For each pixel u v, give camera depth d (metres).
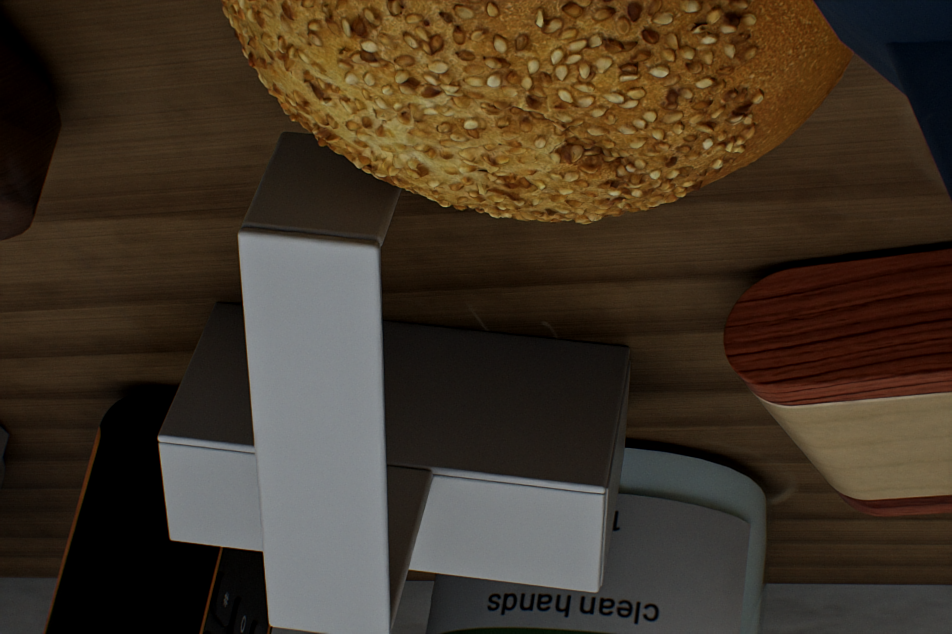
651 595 0.369
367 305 0.264
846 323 0.310
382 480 0.283
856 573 0.427
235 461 0.336
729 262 0.324
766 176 0.301
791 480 0.392
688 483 0.380
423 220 0.327
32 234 0.351
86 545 0.377
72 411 0.415
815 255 0.319
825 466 0.333
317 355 0.270
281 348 0.271
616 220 0.318
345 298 0.264
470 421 0.338
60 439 0.429
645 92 0.229
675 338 0.349
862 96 0.280
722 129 0.238
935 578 0.423
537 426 0.338
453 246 0.333
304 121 0.252
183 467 0.339
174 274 0.356
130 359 0.389
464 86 0.231
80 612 0.370
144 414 0.390
